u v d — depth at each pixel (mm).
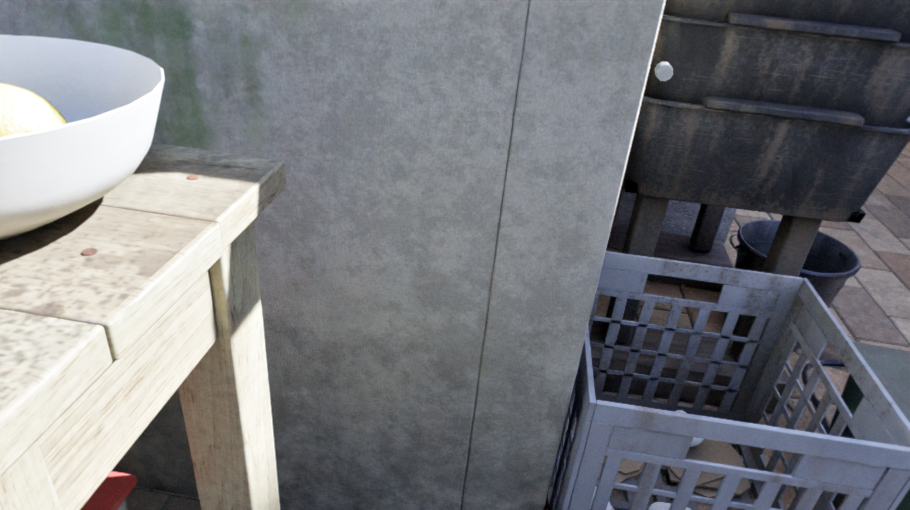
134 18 516
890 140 807
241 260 424
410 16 483
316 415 716
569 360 623
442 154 535
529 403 659
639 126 860
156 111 333
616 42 470
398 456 730
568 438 750
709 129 836
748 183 873
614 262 906
